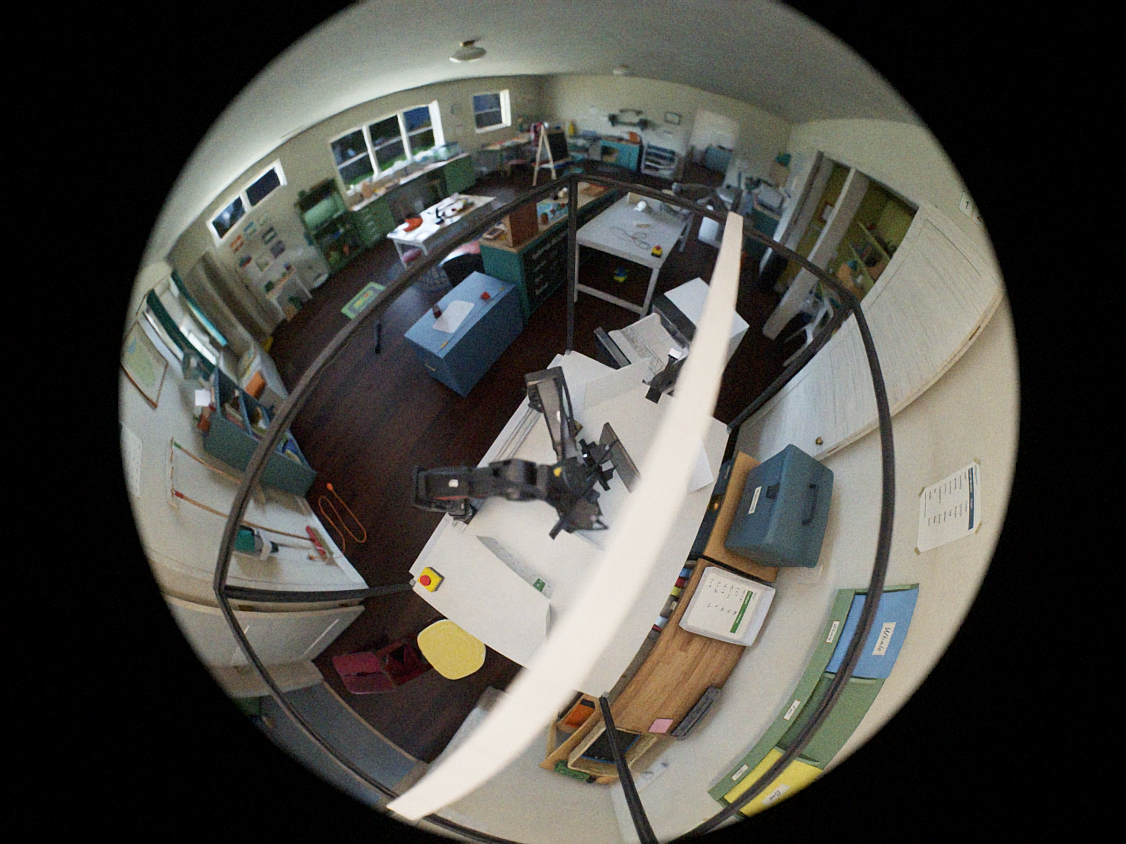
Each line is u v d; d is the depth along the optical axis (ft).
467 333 5.688
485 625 2.393
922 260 0.933
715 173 20.249
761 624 2.141
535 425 3.625
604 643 0.466
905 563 0.763
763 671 1.579
